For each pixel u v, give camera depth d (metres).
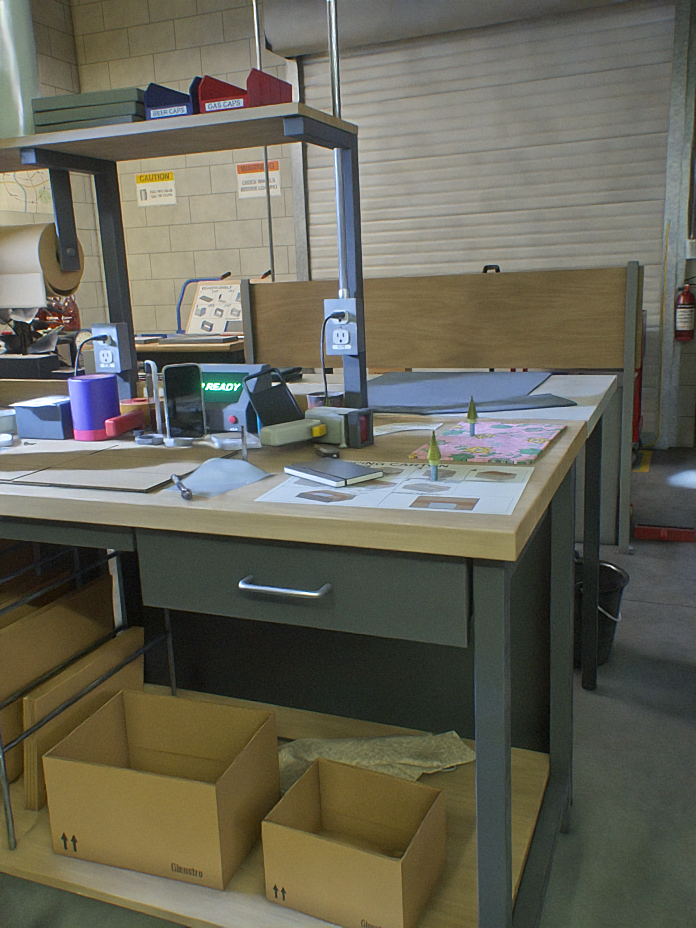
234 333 4.282
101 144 1.680
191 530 1.160
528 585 1.827
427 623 1.083
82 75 6.464
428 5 5.019
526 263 5.459
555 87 5.186
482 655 1.065
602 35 5.037
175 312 6.612
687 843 1.764
